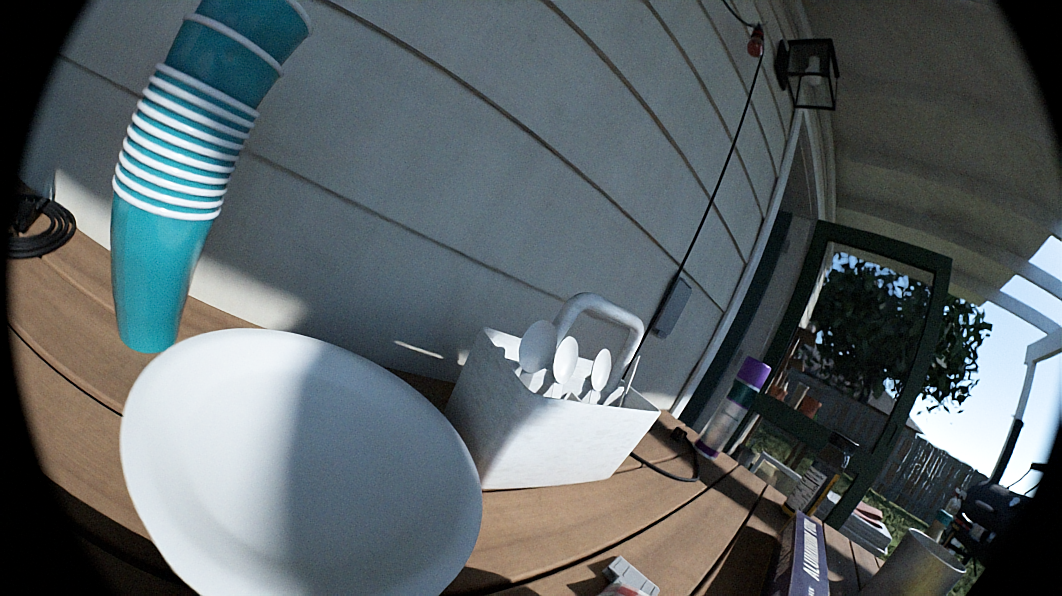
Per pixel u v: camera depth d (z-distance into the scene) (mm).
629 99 419
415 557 96
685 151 512
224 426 95
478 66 290
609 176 437
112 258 60
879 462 672
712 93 509
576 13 317
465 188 337
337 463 132
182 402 78
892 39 457
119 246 62
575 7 313
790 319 1363
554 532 197
